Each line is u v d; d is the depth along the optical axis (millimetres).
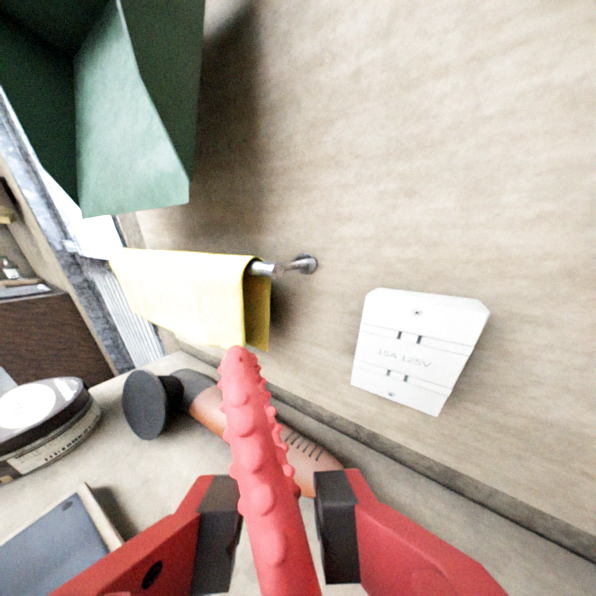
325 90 143
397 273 164
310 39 137
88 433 288
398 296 146
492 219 124
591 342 121
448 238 138
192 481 235
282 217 201
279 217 203
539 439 155
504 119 107
